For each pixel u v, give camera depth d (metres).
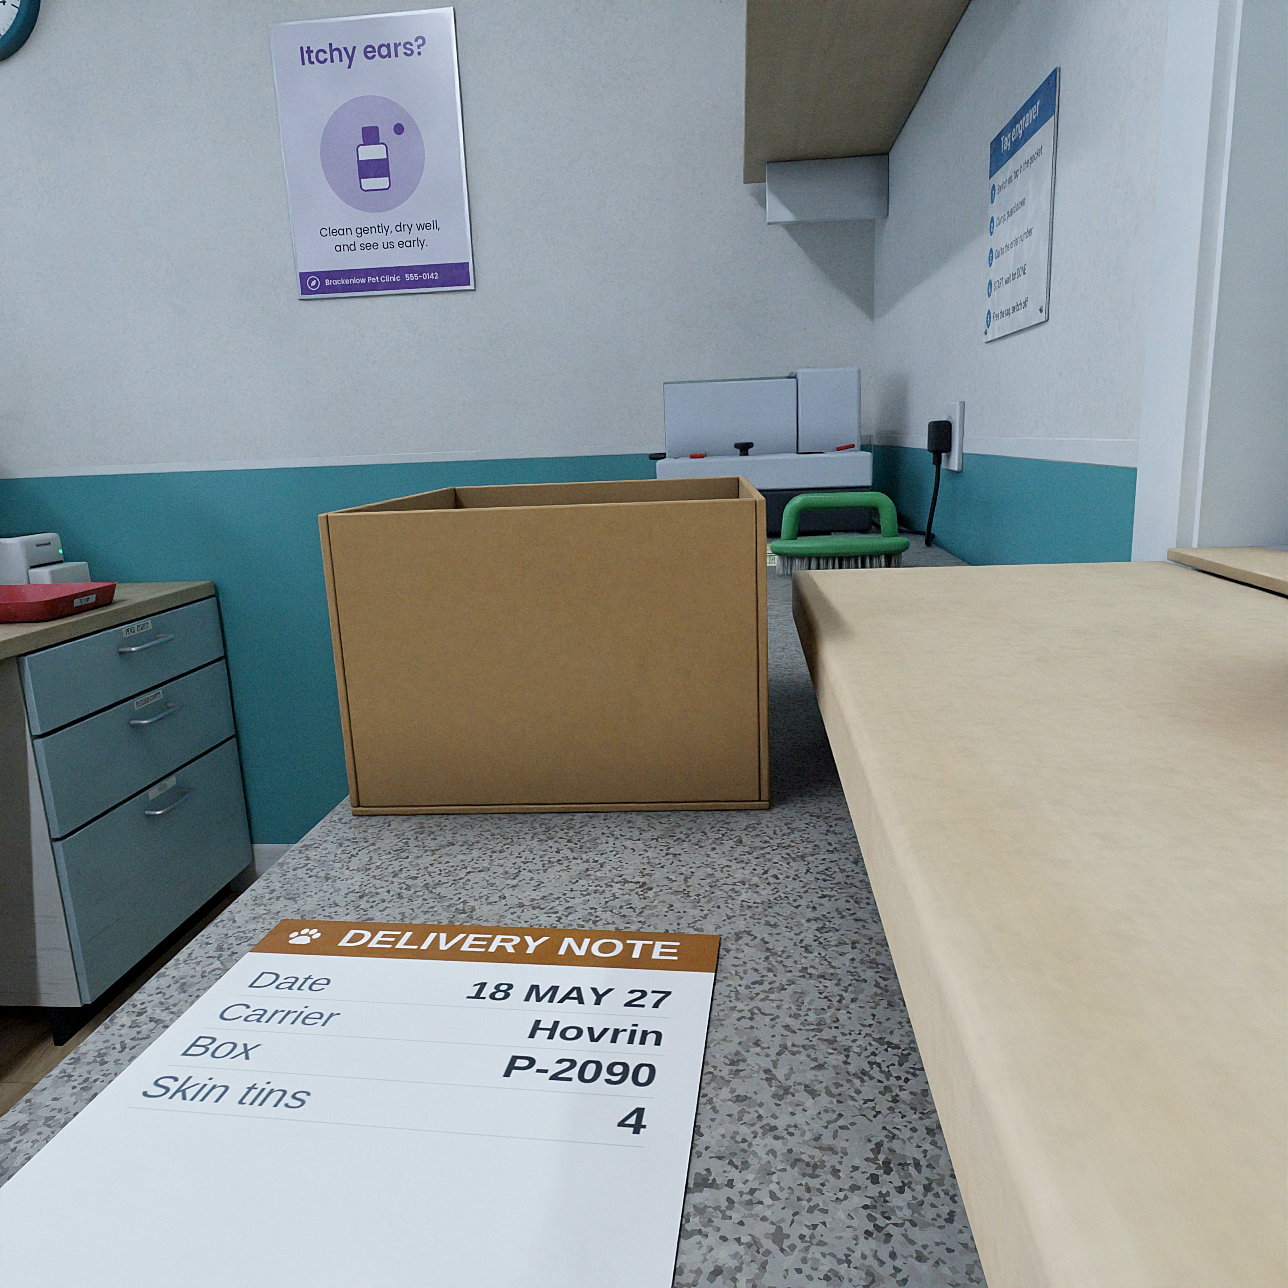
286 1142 0.214
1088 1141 0.112
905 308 1.505
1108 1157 0.109
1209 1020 0.133
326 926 0.310
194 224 1.940
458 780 0.397
